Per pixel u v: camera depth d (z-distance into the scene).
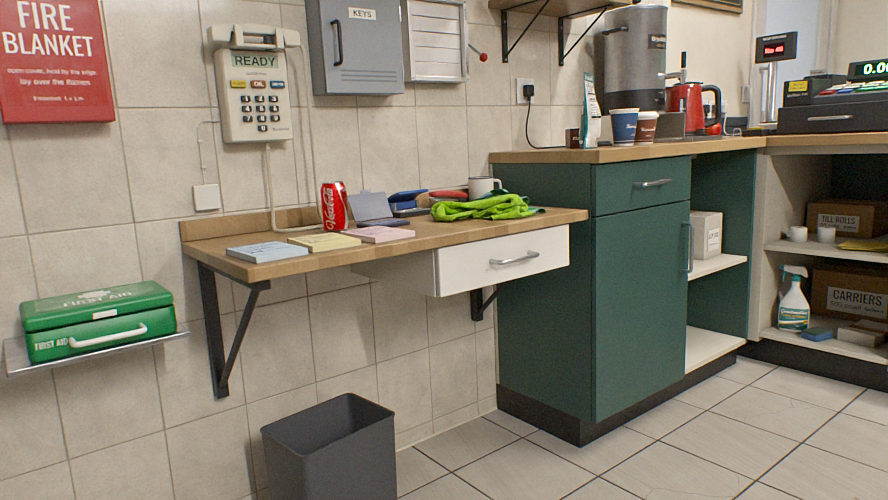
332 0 1.453
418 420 1.892
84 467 1.312
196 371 1.439
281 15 1.465
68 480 1.295
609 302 1.714
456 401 1.985
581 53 2.166
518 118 2.008
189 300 1.409
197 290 1.418
